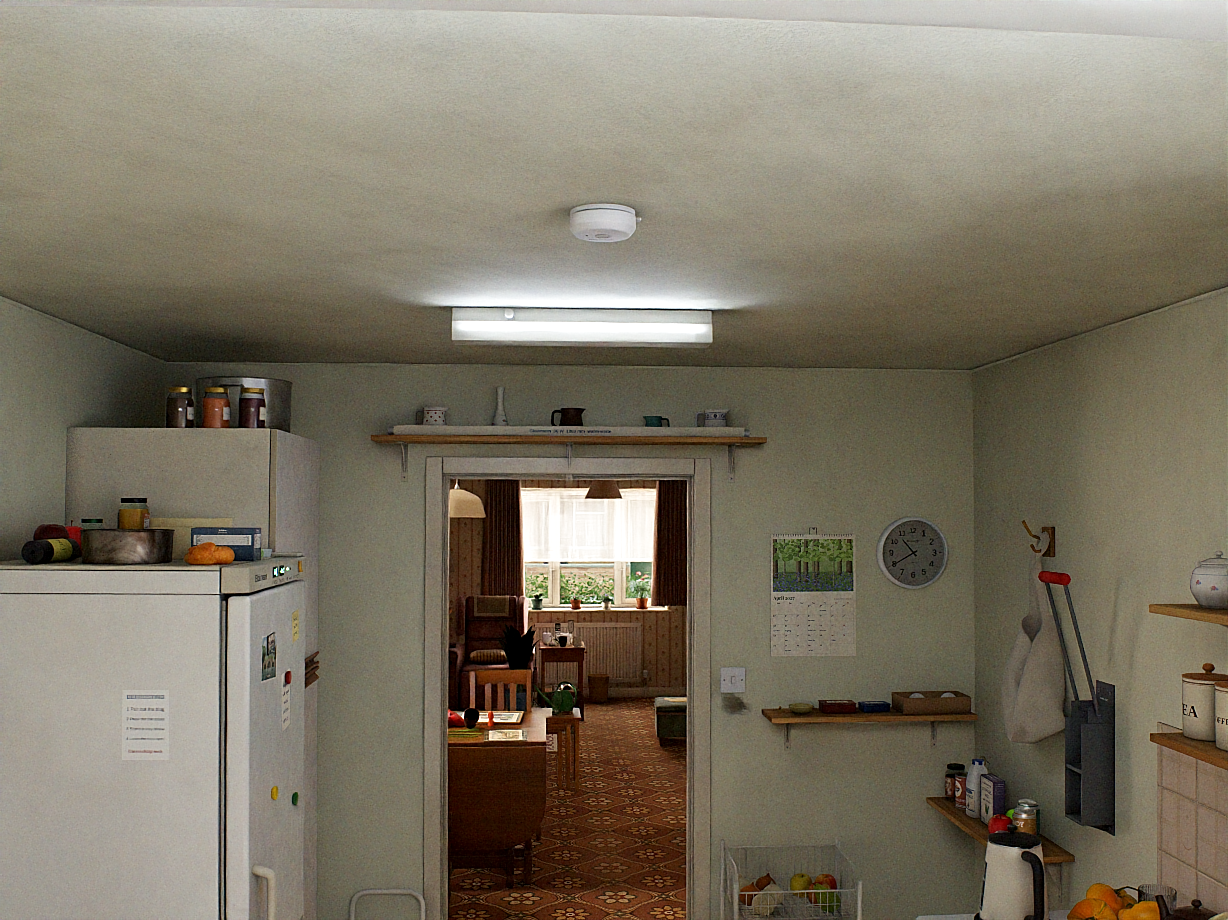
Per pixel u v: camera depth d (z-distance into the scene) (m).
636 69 1.277
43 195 1.780
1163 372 2.765
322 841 3.820
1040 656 3.281
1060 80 1.295
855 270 2.356
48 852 2.392
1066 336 3.230
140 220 1.944
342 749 3.838
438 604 3.865
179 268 2.340
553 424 3.853
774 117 1.434
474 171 1.670
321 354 3.667
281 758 2.742
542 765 5.592
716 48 1.217
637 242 2.118
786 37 1.186
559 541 11.719
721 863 3.860
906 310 2.827
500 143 1.541
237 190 1.764
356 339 3.341
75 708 2.409
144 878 2.402
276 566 2.692
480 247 2.160
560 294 2.636
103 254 2.205
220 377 3.327
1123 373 2.962
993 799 3.474
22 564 2.452
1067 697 3.268
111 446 3.043
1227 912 2.161
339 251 2.192
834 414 3.994
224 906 2.423
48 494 2.924
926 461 4.007
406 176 1.694
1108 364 3.043
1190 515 2.643
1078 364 3.218
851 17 0.942
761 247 2.154
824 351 3.573
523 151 1.576
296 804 2.860
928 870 3.944
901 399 4.011
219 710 2.435
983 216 1.911
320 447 3.878
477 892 5.568
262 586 2.558
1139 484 2.878
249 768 2.438
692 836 3.899
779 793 3.923
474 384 3.920
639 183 1.731
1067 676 3.271
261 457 3.067
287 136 1.507
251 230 2.021
